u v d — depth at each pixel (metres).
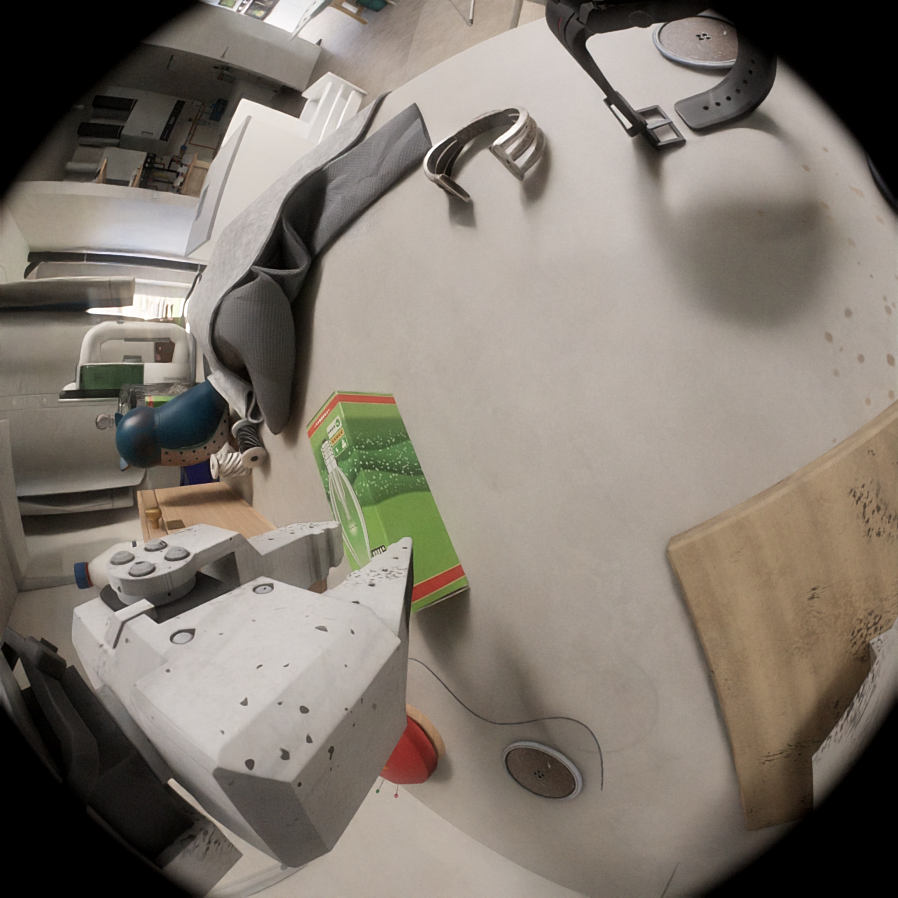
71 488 0.551
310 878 0.125
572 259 0.122
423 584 0.148
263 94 2.787
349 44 1.821
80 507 0.562
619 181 0.104
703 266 0.091
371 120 0.198
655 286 0.103
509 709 0.155
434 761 0.176
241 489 0.389
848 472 0.057
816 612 0.062
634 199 0.102
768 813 0.052
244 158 0.944
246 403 0.316
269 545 0.098
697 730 0.093
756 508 0.078
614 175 0.104
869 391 0.057
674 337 0.101
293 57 2.028
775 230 0.071
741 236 0.079
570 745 0.131
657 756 0.103
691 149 0.082
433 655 0.188
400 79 1.411
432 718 0.195
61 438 0.517
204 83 2.211
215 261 0.243
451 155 0.147
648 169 0.095
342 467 0.164
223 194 0.965
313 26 2.555
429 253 0.169
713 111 0.068
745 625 0.077
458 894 0.127
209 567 0.082
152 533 0.253
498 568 0.155
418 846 0.174
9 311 0.358
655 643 0.109
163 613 0.051
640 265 0.105
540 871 0.139
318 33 2.366
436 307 0.168
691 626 0.100
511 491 0.149
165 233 2.250
